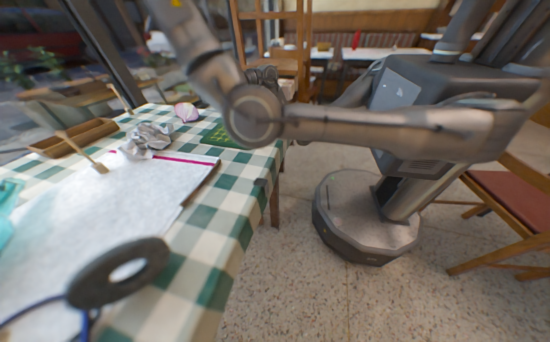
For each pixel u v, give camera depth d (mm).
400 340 673
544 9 321
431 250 934
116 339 175
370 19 2166
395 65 494
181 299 199
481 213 1070
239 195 319
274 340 678
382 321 716
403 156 282
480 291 790
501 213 639
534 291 787
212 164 387
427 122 243
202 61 222
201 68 223
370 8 2098
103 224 273
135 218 281
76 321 184
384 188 818
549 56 320
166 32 212
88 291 156
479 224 1048
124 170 374
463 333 685
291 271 865
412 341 670
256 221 338
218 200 310
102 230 265
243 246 288
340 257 913
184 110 541
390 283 819
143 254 185
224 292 238
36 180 358
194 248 245
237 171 371
